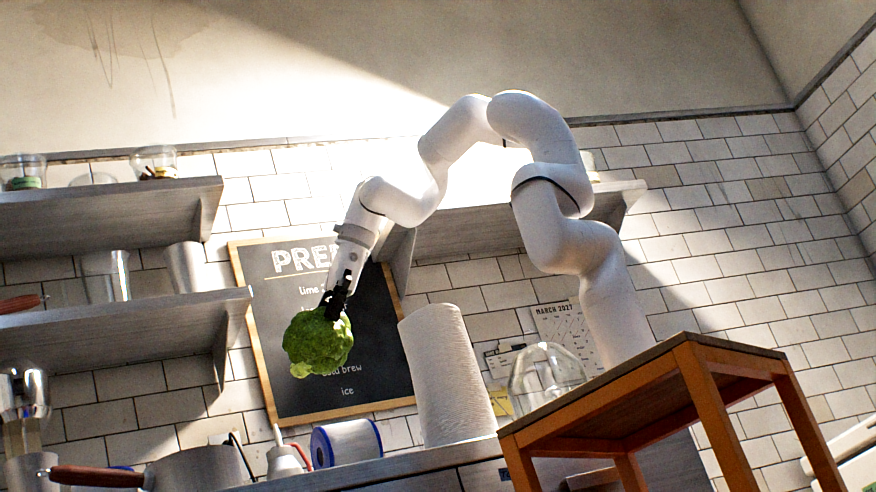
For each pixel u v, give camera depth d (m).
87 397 2.492
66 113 2.837
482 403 2.071
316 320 2.238
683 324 3.130
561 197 1.904
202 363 2.618
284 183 2.940
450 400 2.058
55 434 2.429
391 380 2.734
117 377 2.536
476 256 3.020
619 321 1.830
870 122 3.436
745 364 1.717
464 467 1.978
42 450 2.248
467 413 2.047
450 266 2.977
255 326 2.690
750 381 1.879
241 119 2.999
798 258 3.397
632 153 3.395
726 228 3.365
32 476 1.890
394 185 2.259
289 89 3.101
